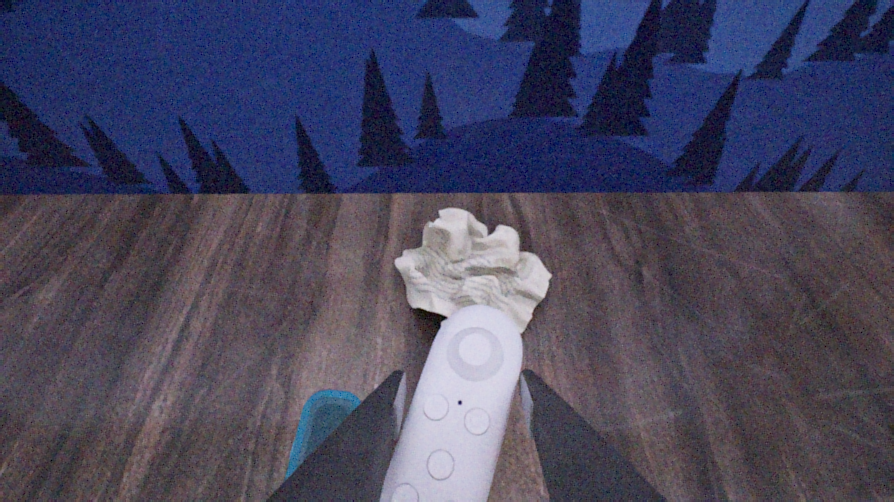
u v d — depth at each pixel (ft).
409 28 1.378
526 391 0.535
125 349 1.404
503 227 1.544
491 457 0.516
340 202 1.849
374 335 1.430
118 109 1.592
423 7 1.332
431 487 0.489
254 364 1.366
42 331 1.450
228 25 1.374
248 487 1.139
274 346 1.407
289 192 1.882
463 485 0.490
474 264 1.468
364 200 1.856
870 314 1.467
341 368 1.355
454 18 1.355
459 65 1.465
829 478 1.142
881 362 1.353
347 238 1.713
